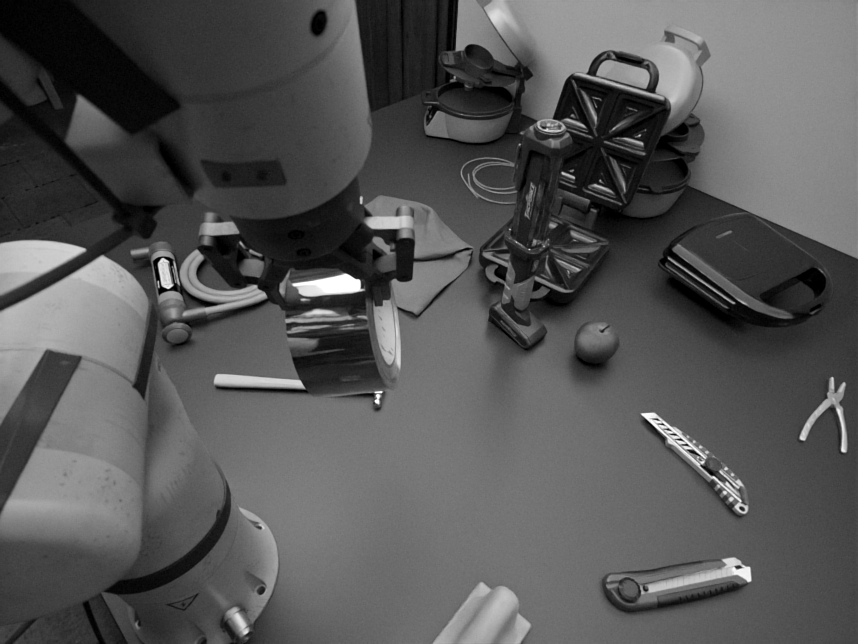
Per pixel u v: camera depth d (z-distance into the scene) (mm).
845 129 949
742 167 1104
